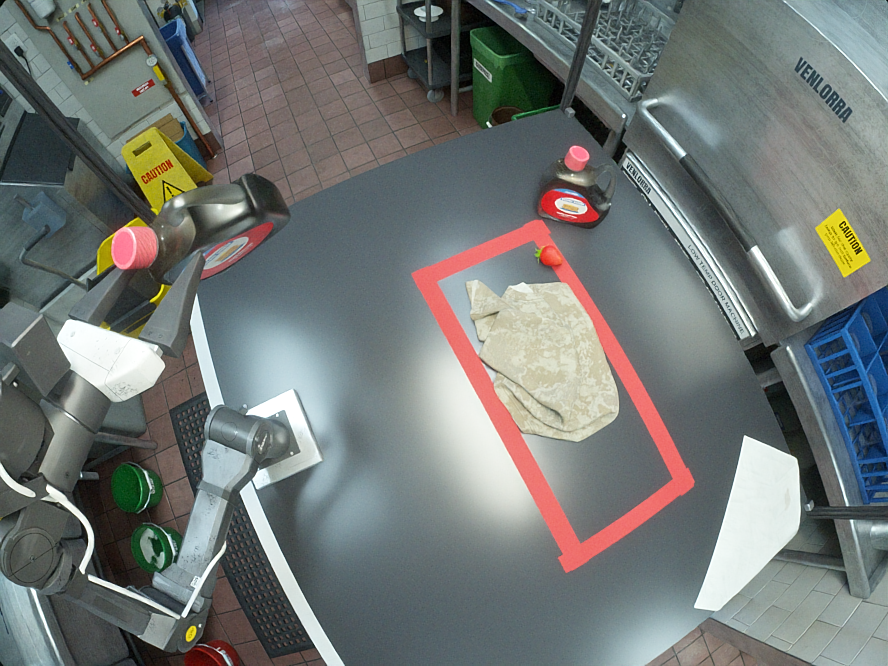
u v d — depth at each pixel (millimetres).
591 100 934
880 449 544
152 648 1136
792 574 800
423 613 539
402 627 530
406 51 1981
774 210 588
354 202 771
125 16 957
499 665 505
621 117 868
